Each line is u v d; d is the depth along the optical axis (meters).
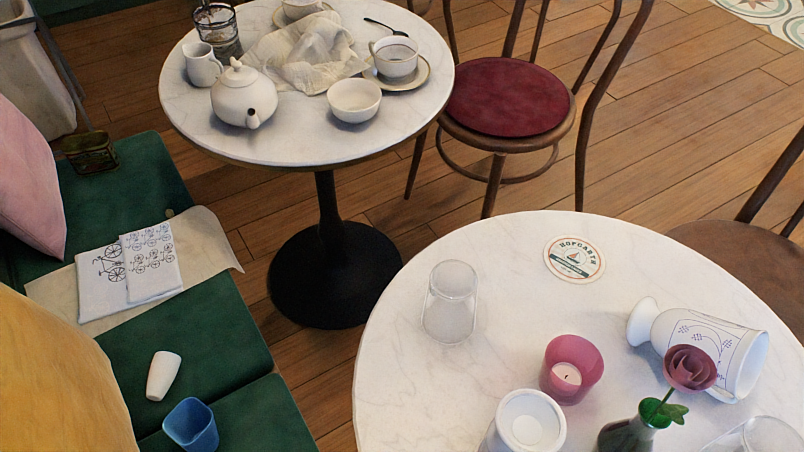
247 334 1.071
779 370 0.730
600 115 2.230
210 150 1.004
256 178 1.993
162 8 2.739
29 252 1.196
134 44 2.536
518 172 2.019
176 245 1.207
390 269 1.713
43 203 1.125
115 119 2.197
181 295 1.128
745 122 2.206
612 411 0.693
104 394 0.849
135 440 0.879
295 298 1.642
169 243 1.182
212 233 1.227
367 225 1.836
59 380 0.761
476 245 0.860
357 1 1.335
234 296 1.128
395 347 0.748
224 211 1.891
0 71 1.811
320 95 1.100
